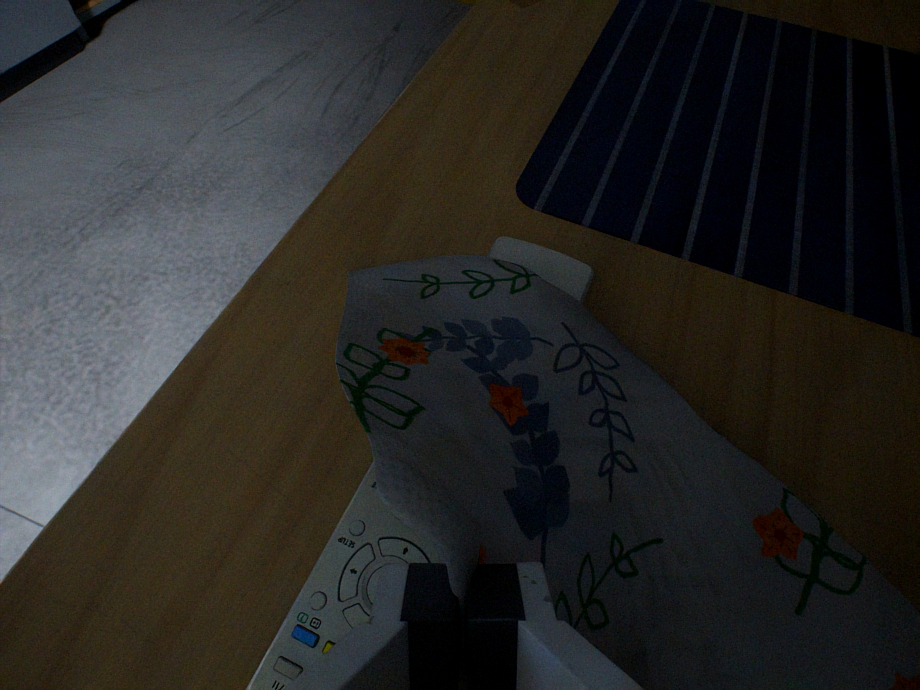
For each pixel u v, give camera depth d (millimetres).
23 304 1283
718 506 171
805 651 158
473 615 80
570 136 300
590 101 321
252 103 1788
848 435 206
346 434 194
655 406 182
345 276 236
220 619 159
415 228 255
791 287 245
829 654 157
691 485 173
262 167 1610
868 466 199
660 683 150
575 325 187
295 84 1865
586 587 141
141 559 167
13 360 1197
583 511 148
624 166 288
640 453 171
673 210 270
